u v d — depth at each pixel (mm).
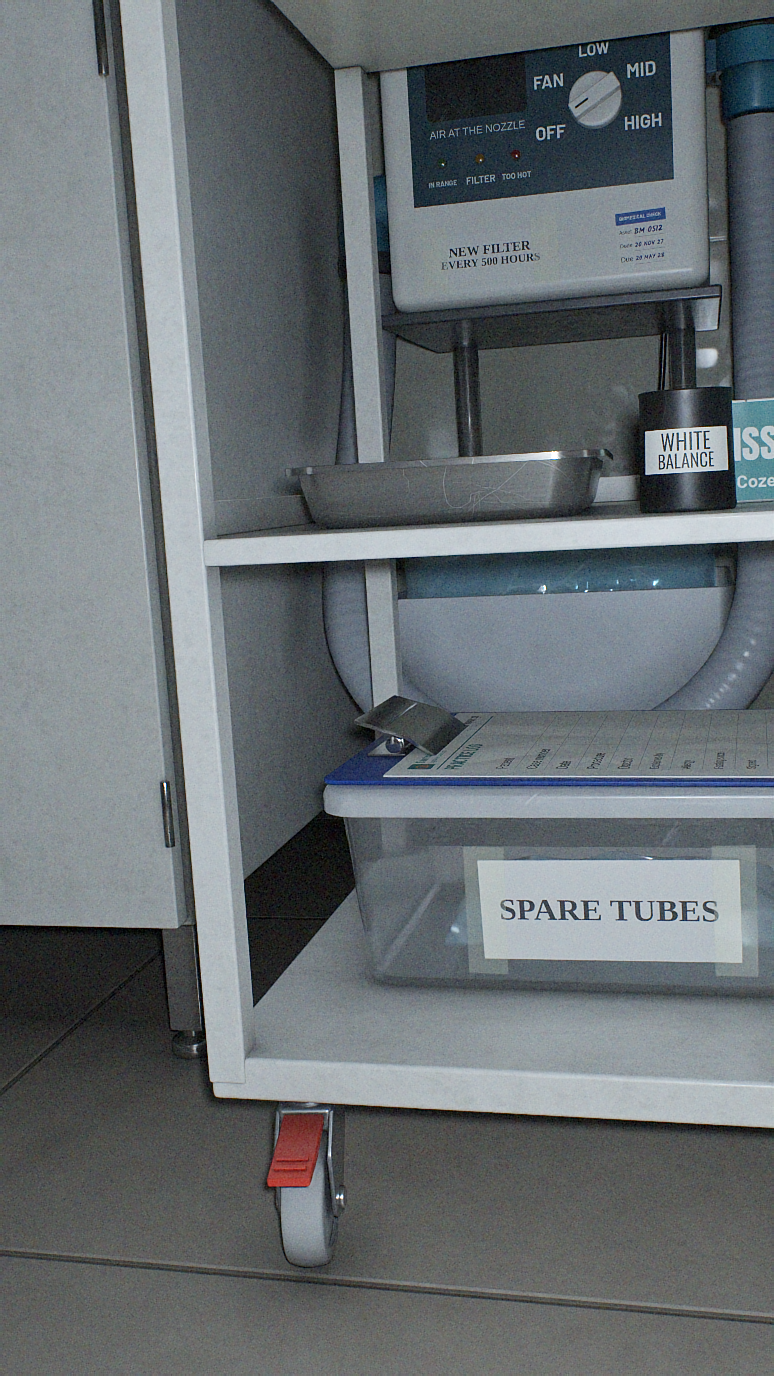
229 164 1122
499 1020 747
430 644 1246
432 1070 692
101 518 949
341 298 1460
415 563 1677
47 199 921
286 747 1234
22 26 906
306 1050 722
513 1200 798
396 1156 859
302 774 1280
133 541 946
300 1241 710
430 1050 713
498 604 1225
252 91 1184
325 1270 738
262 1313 702
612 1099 671
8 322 942
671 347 1424
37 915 1011
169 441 671
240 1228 785
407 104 1219
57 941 1326
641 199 1184
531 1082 680
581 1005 762
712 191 1528
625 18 947
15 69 912
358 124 1023
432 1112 916
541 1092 680
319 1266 742
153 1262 755
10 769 997
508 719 951
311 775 1309
